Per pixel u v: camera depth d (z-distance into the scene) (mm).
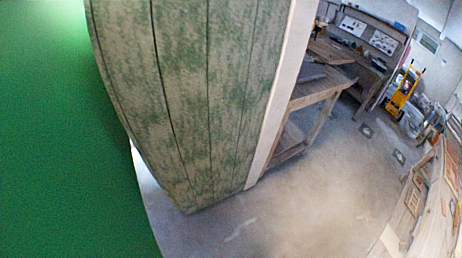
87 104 313
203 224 1131
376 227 1084
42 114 128
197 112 532
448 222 299
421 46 2602
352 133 1958
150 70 358
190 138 599
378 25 1685
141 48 310
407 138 2030
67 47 214
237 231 1117
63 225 106
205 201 1126
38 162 102
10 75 56
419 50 2695
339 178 1482
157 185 1301
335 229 1122
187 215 1164
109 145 411
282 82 626
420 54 2715
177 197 874
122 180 418
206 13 328
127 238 269
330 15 674
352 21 2014
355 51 2073
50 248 63
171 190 788
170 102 452
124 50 290
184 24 323
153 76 373
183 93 455
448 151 684
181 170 709
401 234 786
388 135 2018
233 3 337
